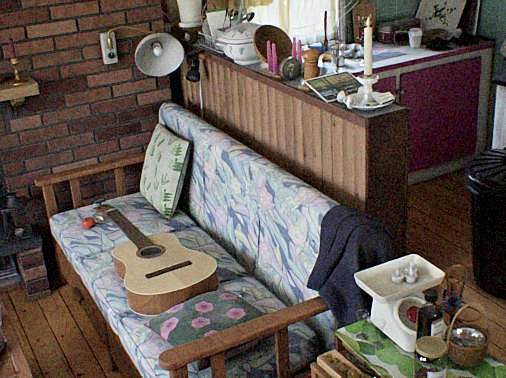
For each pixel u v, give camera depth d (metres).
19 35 3.280
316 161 2.749
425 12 4.683
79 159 3.617
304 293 2.576
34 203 3.574
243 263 2.987
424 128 4.346
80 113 3.536
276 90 2.898
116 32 3.489
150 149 3.460
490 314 3.200
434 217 4.088
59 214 3.471
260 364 2.366
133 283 2.631
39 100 3.421
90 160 3.639
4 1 3.204
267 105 3.006
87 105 3.540
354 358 2.161
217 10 3.394
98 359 3.089
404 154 2.519
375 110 2.470
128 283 2.634
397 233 2.630
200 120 3.337
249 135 3.225
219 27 3.389
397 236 2.635
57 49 3.388
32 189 3.546
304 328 2.487
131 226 3.068
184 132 3.359
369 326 2.255
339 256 2.309
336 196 2.680
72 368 3.044
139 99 3.657
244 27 3.105
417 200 4.303
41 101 3.427
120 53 3.538
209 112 3.575
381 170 2.492
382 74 4.082
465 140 4.546
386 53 4.283
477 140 4.621
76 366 3.055
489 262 3.263
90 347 3.175
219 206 3.134
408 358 2.102
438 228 3.964
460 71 4.333
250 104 3.140
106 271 2.931
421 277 2.241
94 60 3.489
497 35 4.362
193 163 3.319
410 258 2.314
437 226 3.986
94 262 3.007
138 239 2.947
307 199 2.505
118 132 3.661
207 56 3.349
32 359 3.119
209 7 4.063
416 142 4.353
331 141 2.621
